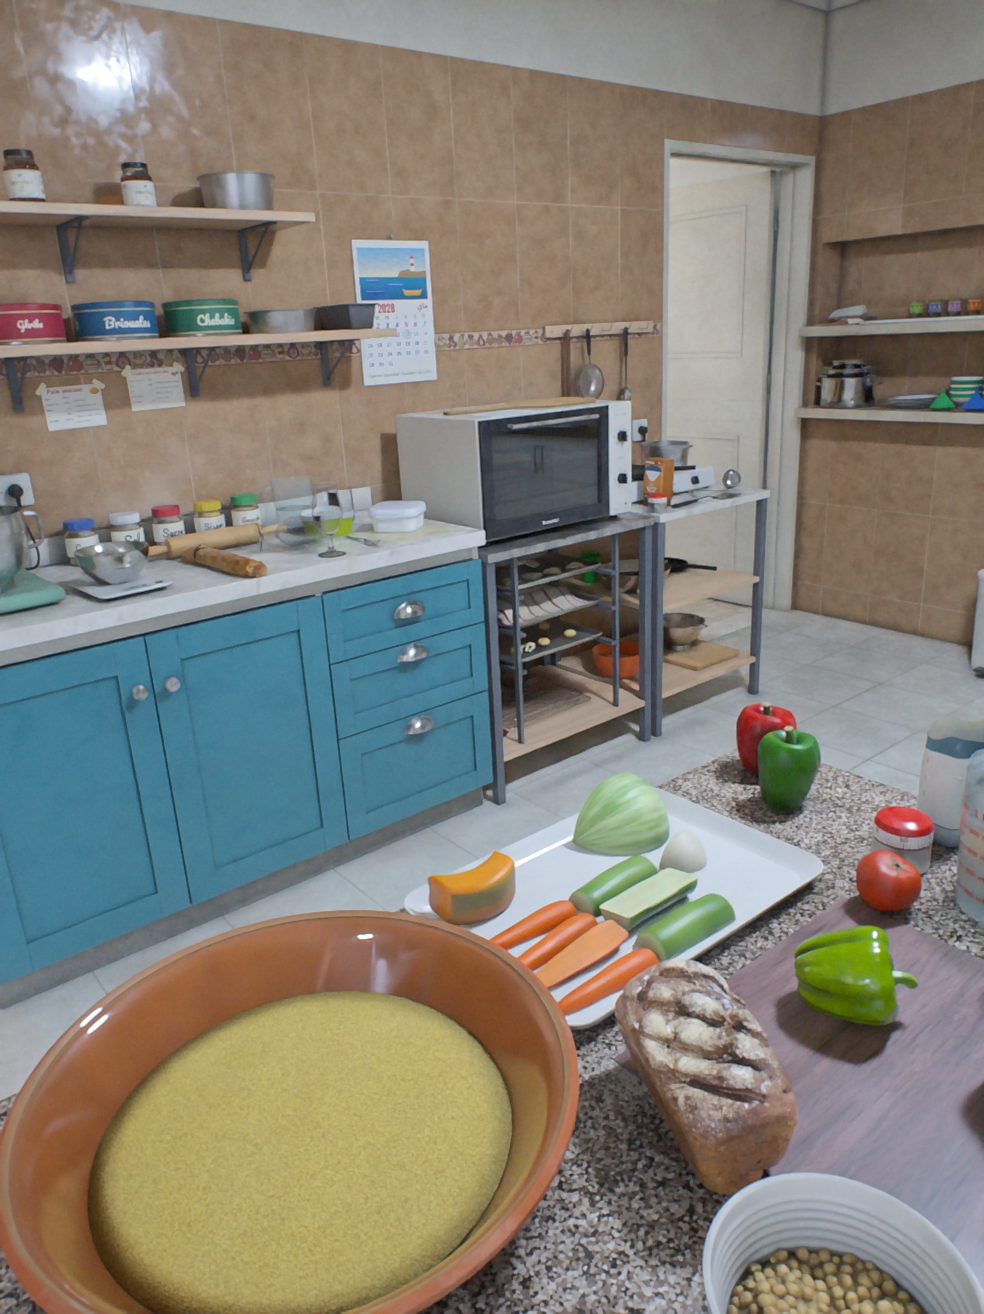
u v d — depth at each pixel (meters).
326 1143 0.700
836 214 4.093
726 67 3.623
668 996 0.723
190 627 2.151
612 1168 0.702
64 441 2.435
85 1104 0.731
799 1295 0.559
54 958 2.121
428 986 0.856
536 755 3.266
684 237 4.571
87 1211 0.665
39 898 2.077
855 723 3.383
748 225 4.302
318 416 2.870
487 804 2.944
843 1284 0.565
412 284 2.967
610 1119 0.745
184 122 2.448
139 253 2.449
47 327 2.160
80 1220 0.650
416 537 2.557
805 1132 0.722
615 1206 0.671
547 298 3.324
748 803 1.221
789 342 4.348
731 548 4.804
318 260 2.760
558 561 3.233
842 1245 0.588
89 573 2.113
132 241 2.432
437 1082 0.755
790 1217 0.590
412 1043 0.801
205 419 2.654
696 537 4.961
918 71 3.701
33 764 2.006
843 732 3.316
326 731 2.446
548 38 3.089
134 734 2.123
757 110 3.783
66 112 2.276
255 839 2.392
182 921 2.369
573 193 3.294
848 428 4.286
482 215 3.079
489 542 2.792
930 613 4.192
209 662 2.207
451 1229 0.635
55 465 2.434
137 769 2.146
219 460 2.705
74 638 2.012
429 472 2.864
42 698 1.988
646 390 3.737
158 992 0.824
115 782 2.128
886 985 0.790
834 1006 0.810
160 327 2.522
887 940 0.825
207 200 2.413
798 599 4.712
